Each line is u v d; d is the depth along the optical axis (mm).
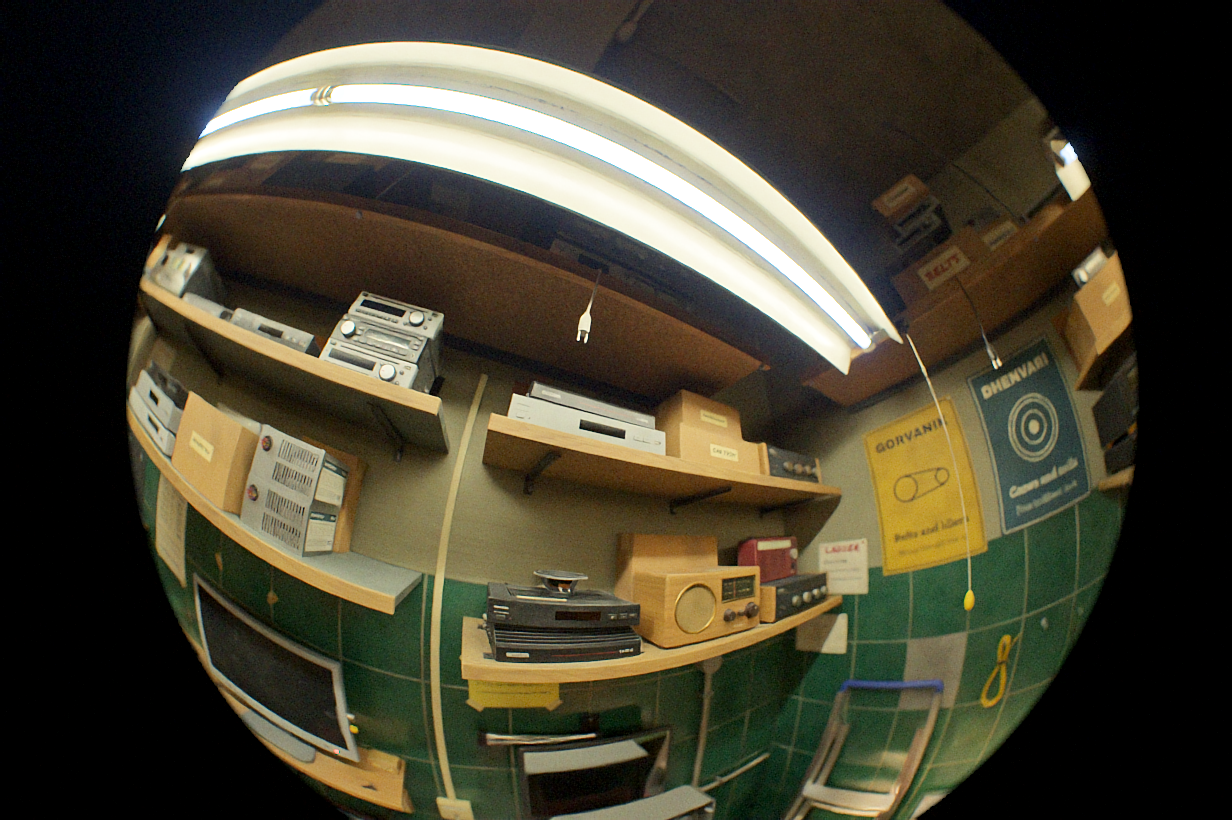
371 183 443
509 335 694
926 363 650
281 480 245
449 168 278
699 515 877
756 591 563
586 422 523
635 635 428
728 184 355
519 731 372
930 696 253
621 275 661
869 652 532
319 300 496
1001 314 390
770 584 633
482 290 560
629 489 760
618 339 698
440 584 467
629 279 669
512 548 589
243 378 321
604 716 476
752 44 422
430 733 269
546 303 598
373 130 206
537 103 254
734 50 457
